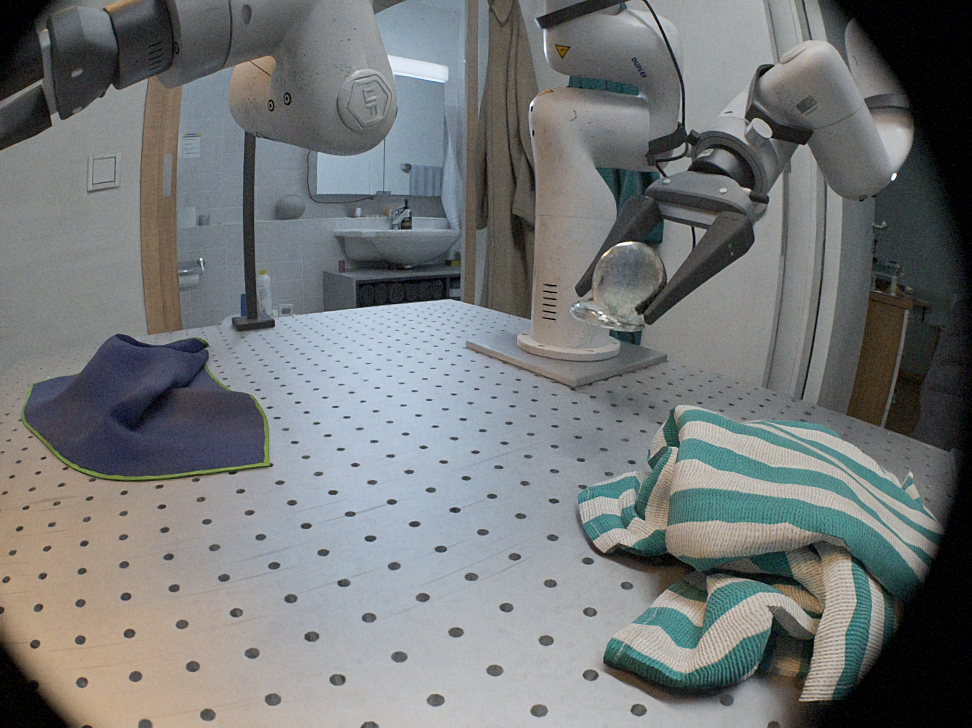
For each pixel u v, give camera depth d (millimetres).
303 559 204
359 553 212
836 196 682
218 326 690
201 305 2109
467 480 290
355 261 2491
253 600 172
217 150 2109
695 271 259
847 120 222
